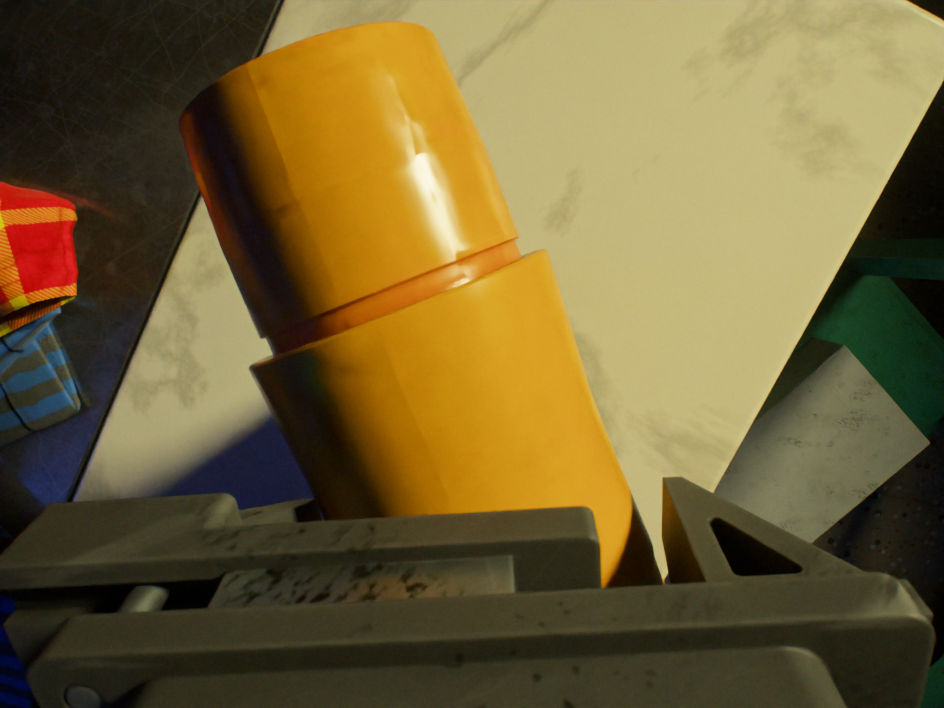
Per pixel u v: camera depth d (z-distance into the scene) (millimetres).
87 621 89
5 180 279
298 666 83
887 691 83
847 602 81
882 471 1017
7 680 288
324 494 141
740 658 80
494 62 269
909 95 267
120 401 290
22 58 272
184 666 84
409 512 131
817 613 80
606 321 281
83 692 86
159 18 269
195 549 101
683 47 267
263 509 143
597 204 275
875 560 1297
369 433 128
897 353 1094
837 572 120
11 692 292
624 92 269
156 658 83
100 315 285
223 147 129
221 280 282
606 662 81
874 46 265
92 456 294
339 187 125
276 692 81
